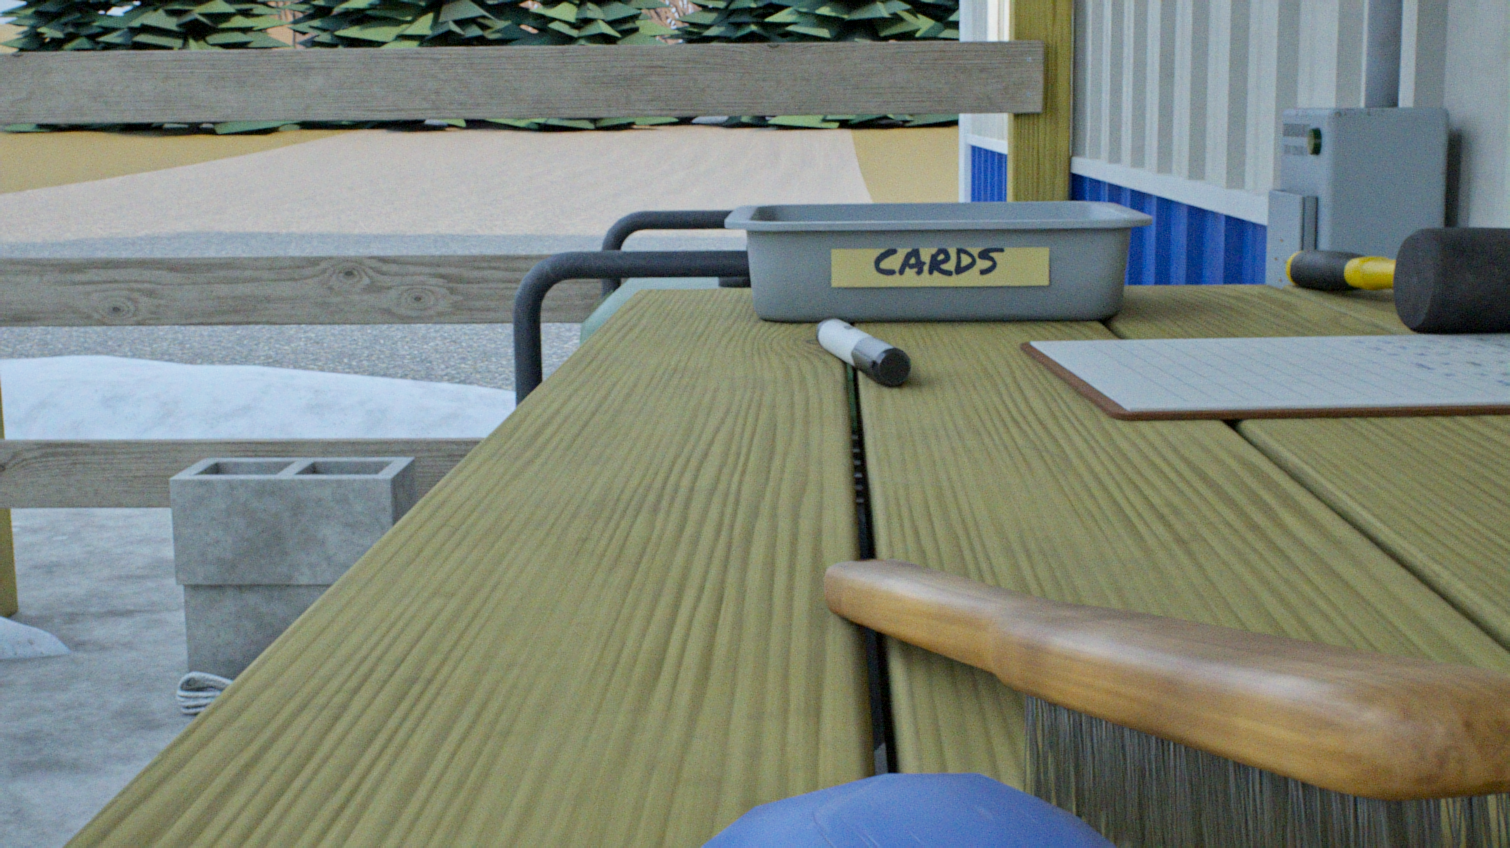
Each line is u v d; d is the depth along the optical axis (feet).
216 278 11.591
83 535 14.771
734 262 5.973
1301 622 1.467
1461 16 4.596
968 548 1.723
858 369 2.836
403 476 10.813
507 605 1.543
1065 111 11.356
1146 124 9.164
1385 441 2.238
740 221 3.495
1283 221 4.755
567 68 11.307
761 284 3.511
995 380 2.765
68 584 13.188
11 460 11.825
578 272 6.001
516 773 1.153
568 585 1.605
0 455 11.822
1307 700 0.714
